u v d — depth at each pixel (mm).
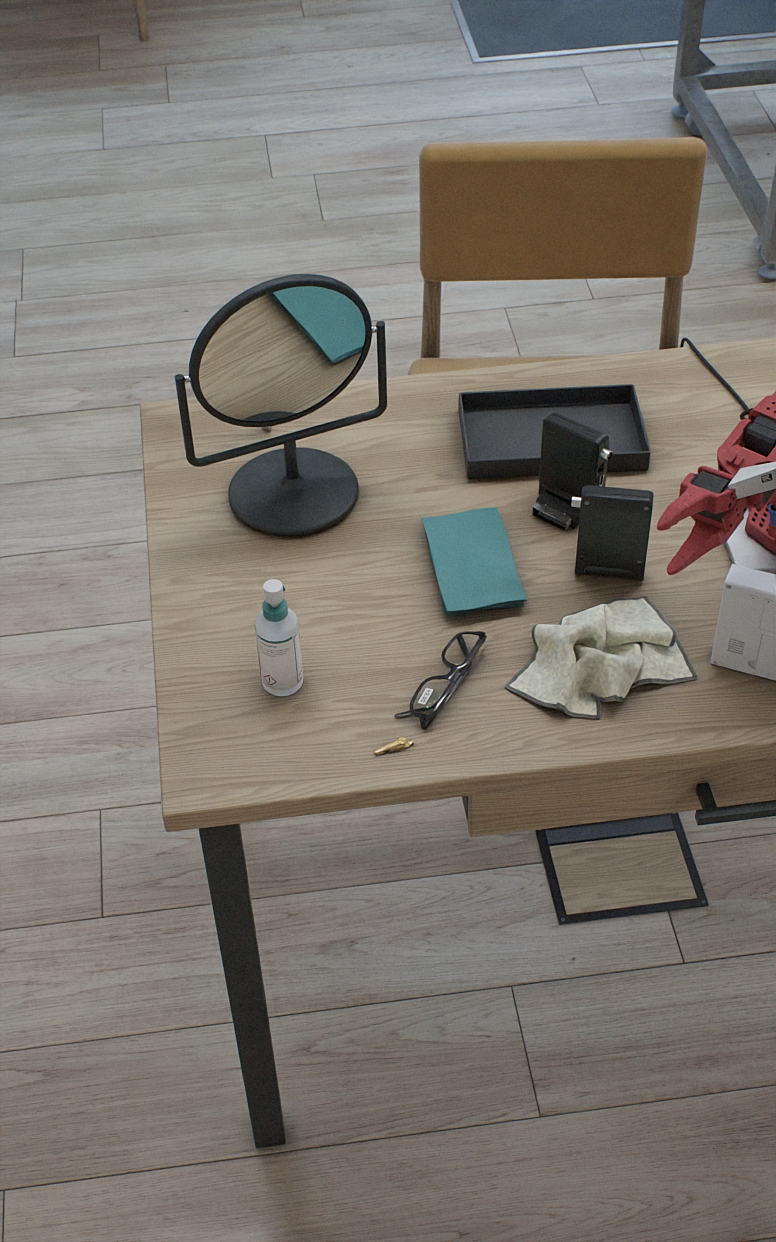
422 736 1612
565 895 2372
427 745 1603
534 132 3892
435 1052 2205
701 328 3330
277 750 1604
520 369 2020
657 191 2291
